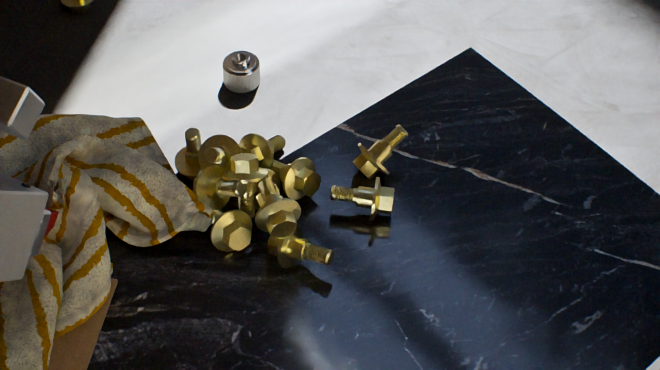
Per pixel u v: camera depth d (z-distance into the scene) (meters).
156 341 0.659
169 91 0.816
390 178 0.758
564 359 0.656
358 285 0.693
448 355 0.657
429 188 0.752
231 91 0.817
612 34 0.878
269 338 0.663
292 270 0.700
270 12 0.884
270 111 0.803
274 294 0.687
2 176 0.580
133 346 0.656
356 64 0.842
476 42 0.864
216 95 0.814
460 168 0.766
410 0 0.900
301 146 0.779
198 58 0.843
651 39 0.876
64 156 0.683
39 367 0.615
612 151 0.783
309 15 0.883
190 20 0.876
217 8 0.887
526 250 0.715
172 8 0.886
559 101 0.819
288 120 0.797
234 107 0.805
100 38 0.859
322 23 0.876
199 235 0.719
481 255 0.712
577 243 0.720
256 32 0.866
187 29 0.868
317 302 0.683
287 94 0.816
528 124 0.799
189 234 0.719
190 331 0.665
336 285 0.693
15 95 0.511
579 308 0.683
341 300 0.685
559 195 0.750
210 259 0.705
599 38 0.874
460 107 0.810
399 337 0.666
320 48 0.854
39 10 0.884
